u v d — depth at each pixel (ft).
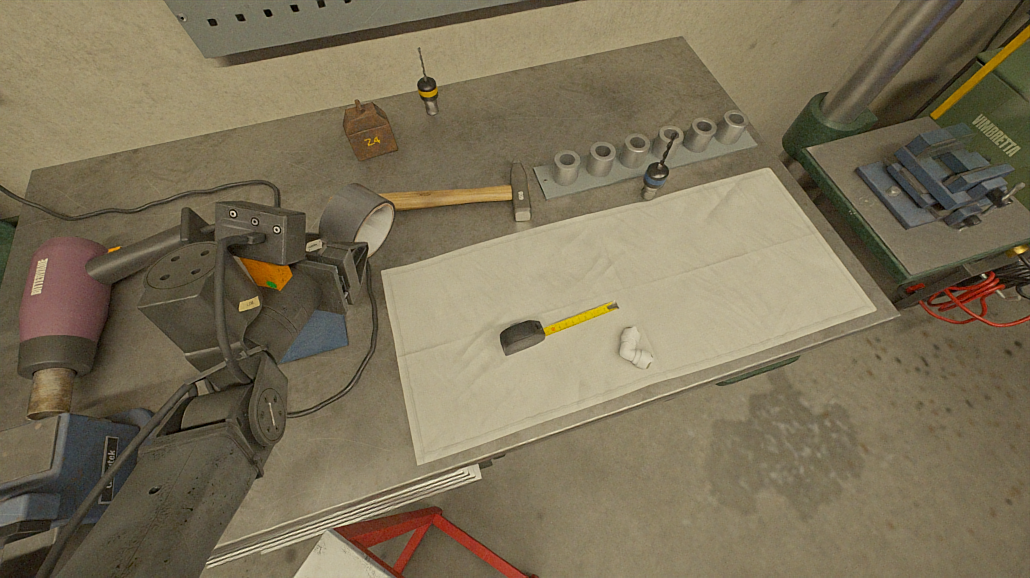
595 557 3.950
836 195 2.639
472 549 3.600
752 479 4.254
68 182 2.281
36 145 2.255
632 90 2.633
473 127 2.482
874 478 4.268
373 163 2.353
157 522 0.770
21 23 1.807
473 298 1.978
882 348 4.889
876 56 2.560
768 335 1.902
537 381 1.803
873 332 4.978
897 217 2.509
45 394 1.599
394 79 2.558
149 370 1.819
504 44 2.581
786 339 1.894
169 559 0.723
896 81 4.247
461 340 1.884
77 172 2.313
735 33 3.065
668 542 4.008
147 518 0.781
